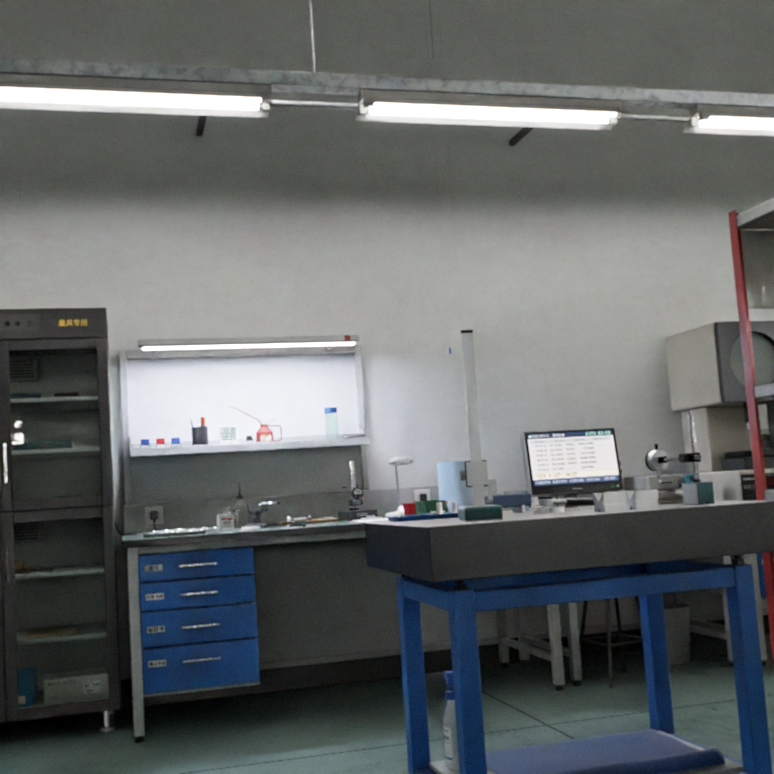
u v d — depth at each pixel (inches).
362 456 197.79
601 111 173.44
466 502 188.29
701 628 195.72
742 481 191.14
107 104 158.24
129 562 158.20
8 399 164.70
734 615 95.41
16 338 166.13
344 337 186.67
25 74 151.42
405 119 171.64
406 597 103.46
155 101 158.49
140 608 157.93
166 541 159.06
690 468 211.36
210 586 160.97
